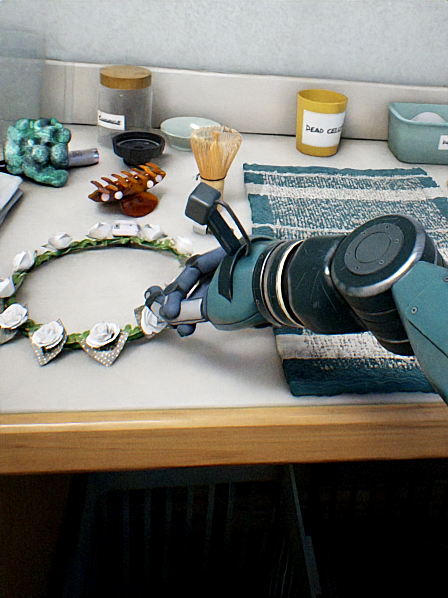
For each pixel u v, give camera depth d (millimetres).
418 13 1078
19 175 837
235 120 1069
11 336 537
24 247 678
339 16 1059
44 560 846
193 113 1054
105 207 781
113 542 1331
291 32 1055
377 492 1417
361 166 1000
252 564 1320
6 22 981
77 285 626
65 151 804
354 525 1425
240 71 1063
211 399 505
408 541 1100
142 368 528
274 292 428
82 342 527
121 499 1318
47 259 647
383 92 1093
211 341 570
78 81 1008
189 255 653
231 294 452
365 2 1058
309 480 1381
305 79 1067
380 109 1103
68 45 1007
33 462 468
